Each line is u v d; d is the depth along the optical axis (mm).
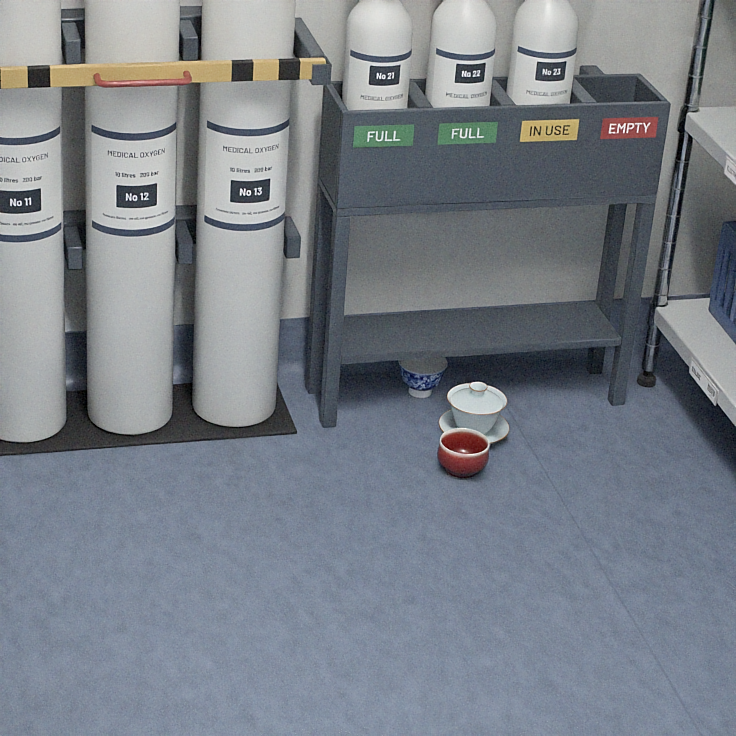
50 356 2888
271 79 2694
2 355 2860
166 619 2585
